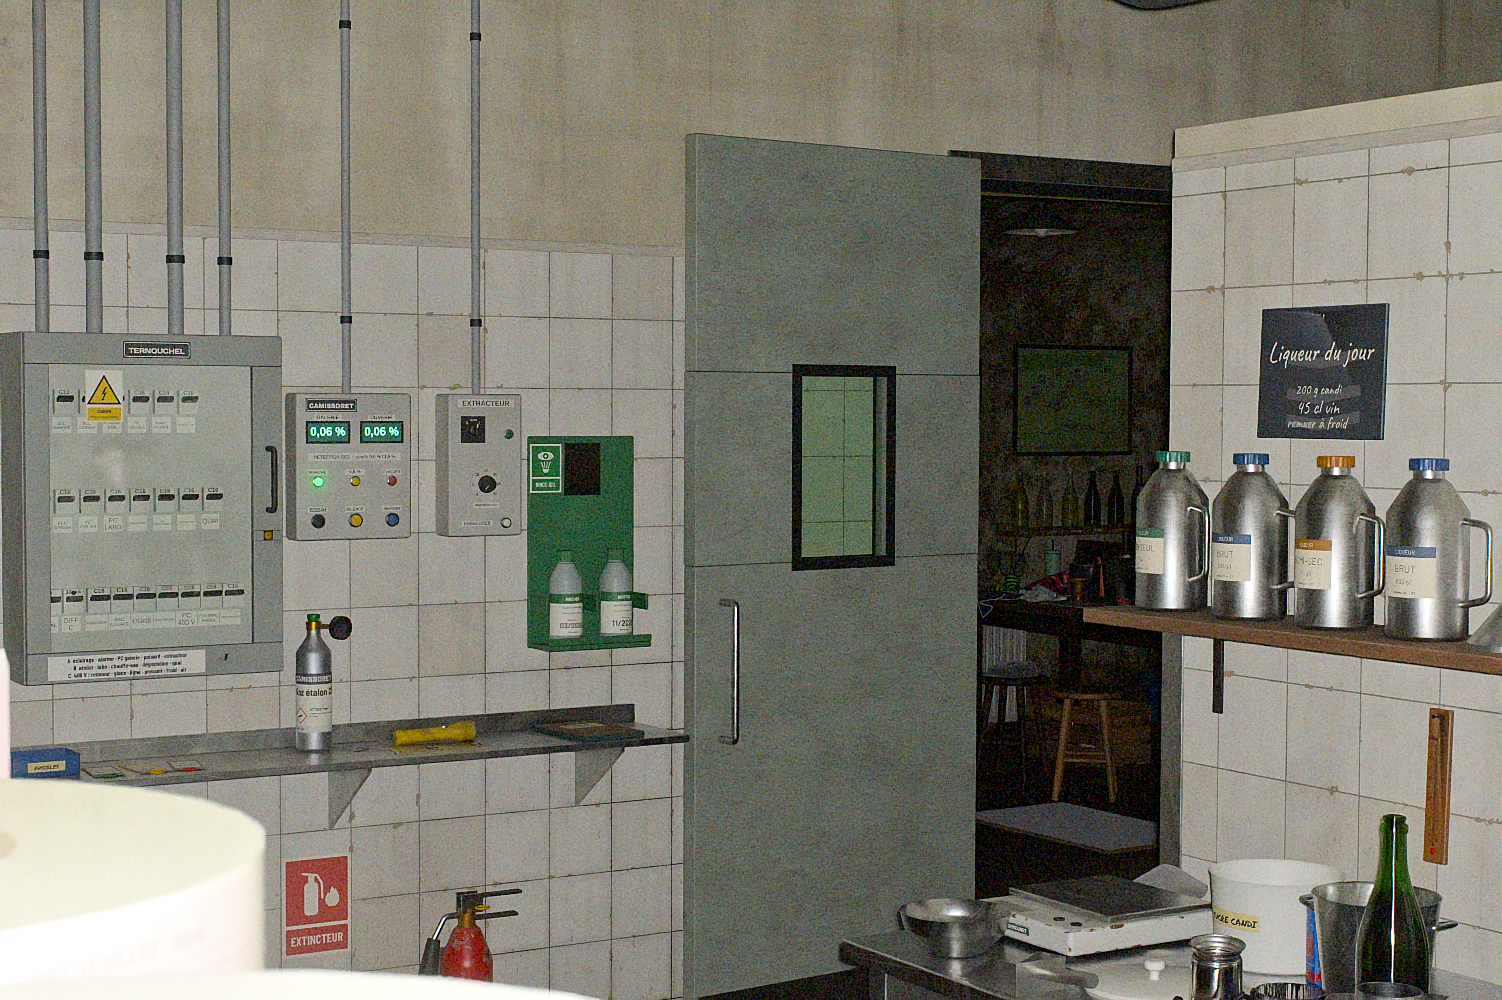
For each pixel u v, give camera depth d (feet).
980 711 36.410
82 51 14.842
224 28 15.125
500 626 16.501
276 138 15.524
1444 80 21.164
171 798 1.565
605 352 16.844
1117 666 40.270
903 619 17.722
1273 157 11.808
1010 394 38.847
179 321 15.039
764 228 16.782
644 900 17.194
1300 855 11.760
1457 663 9.970
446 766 16.330
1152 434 40.459
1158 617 11.614
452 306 16.213
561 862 16.827
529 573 16.574
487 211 16.335
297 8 15.563
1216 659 12.221
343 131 15.640
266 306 15.522
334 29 15.702
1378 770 11.297
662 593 17.168
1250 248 11.981
